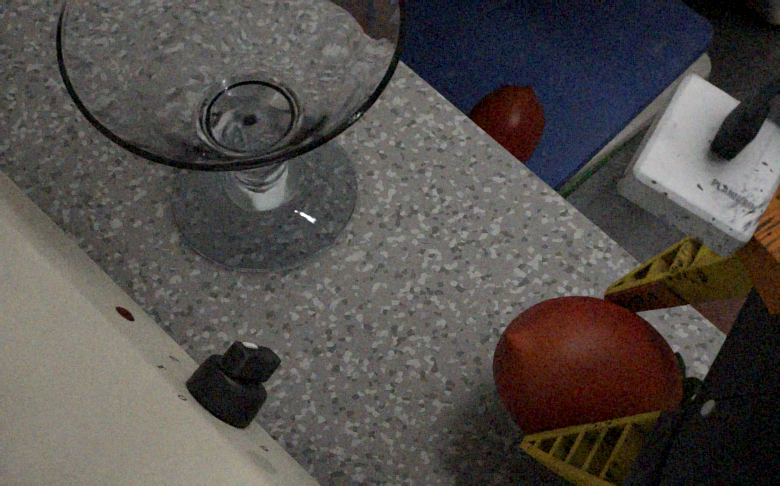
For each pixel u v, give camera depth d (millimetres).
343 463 767
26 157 843
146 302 806
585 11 1693
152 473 696
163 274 812
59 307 731
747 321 633
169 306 805
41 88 860
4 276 738
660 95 1661
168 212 826
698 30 1677
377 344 791
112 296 761
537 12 1695
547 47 1677
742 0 1713
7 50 871
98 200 831
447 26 1693
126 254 817
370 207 822
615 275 801
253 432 733
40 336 725
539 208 818
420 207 821
